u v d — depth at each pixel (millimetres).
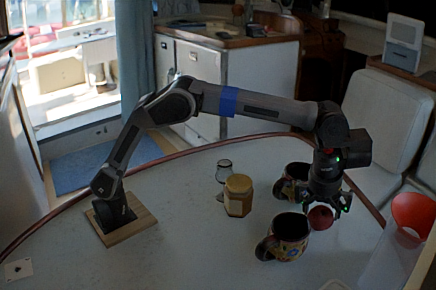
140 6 1997
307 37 2010
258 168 923
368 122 1369
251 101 495
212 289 557
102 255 618
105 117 2376
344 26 2264
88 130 2319
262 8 2201
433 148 1124
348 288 533
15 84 1438
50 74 3489
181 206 776
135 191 824
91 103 3183
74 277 553
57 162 2136
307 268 595
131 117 537
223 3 2176
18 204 1095
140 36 2109
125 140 562
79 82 3818
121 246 647
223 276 586
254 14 2056
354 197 792
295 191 653
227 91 502
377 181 1272
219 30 1820
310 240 666
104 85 3546
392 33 1414
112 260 609
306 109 495
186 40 1796
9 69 1400
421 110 1114
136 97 2309
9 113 1103
